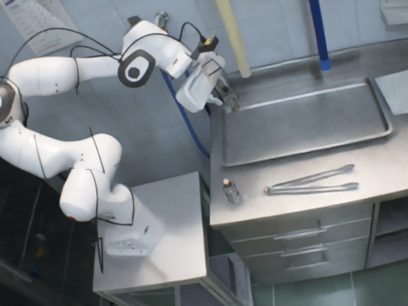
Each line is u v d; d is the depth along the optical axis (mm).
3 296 1472
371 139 1105
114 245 1196
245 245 1306
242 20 1186
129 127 1605
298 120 1246
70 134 1645
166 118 1560
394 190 978
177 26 1209
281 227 1196
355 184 1017
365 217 1154
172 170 1847
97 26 1204
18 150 921
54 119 1567
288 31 1213
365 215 1143
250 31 1220
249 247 1320
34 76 935
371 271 1674
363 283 1653
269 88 1389
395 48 1210
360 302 1598
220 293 1208
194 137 1462
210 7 1150
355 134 1135
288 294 1760
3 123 927
